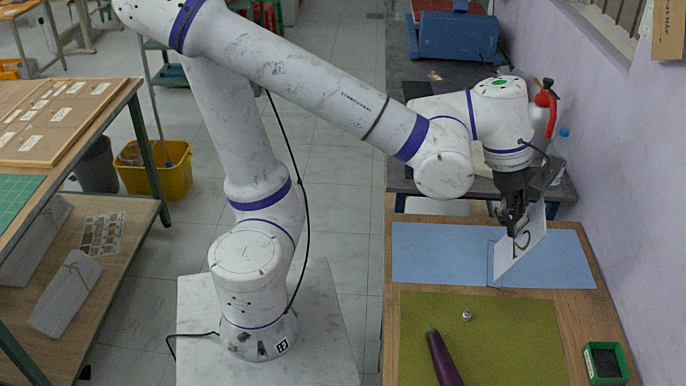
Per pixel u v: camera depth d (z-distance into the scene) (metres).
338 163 2.922
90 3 5.881
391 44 2.243
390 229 1.316
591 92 1.302
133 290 2.120
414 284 1.163
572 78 1.441
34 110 1.729
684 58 0.844
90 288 1.856
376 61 4.130
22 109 1.740
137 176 2.507
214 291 1.252
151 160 2.192
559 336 1.029
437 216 1.359
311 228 2.472
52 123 1.643
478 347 1.014
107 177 2.546
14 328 1.679
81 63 4.215
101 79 1.930
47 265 1.956
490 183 1.401
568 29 1.465
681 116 0.861
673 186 0.887
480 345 1.018
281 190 1.071
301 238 2.414
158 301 2.077
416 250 1.252
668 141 0.910
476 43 2.006
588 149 1.319
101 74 3.991
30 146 1.521
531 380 0.943
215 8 0.694
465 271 1.195
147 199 2.329
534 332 1.040
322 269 1.321
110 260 1.997
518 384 0.937
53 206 2.097
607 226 1.180
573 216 1.407
